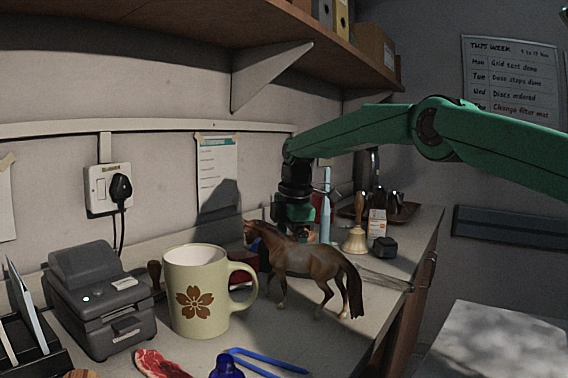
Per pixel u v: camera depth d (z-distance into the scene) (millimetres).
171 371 343
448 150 310
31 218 430
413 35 1415
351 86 1378
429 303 1567
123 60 553
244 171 940
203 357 396
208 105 783
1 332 228
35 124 404
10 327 300
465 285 1451
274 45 748
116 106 563
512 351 326
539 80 1096
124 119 566
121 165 555
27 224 423
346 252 830
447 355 351
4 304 361
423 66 1422
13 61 349
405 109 352
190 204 776
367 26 1084
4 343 229
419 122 334
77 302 331
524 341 340
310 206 632
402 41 1453
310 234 910
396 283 644
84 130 494
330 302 571
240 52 805
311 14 671
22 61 365
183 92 708
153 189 674
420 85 1450
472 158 276
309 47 701
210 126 775
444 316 1525
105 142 538
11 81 356
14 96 369
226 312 465
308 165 643
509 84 1192
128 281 401
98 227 561
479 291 1410
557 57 1006
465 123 278
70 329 368
